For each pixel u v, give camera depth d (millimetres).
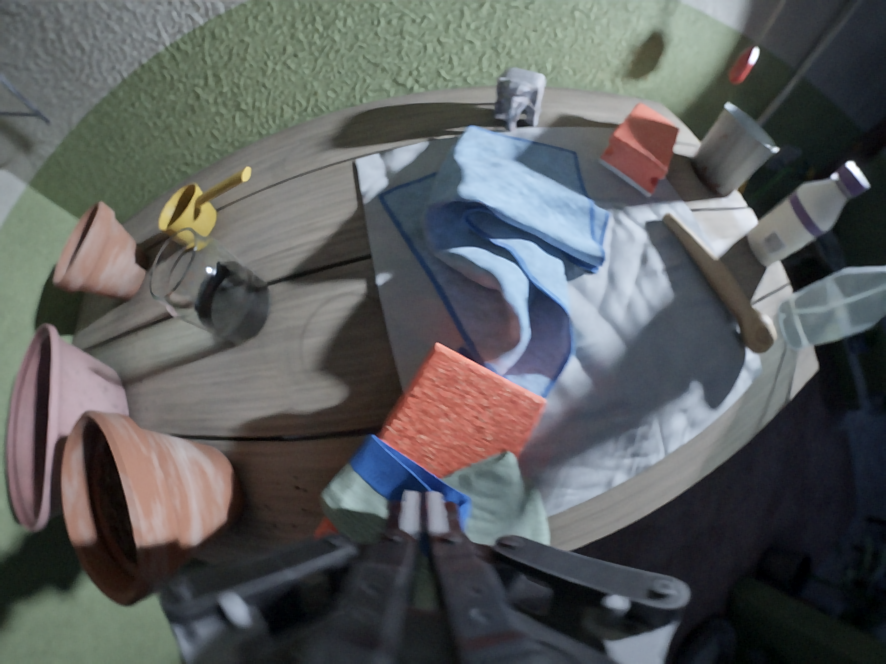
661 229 226
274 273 231
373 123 300
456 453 133
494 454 132
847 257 622
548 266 196
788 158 411
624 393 177
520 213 200
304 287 224
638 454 159
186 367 204
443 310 208
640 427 166
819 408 695
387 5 199
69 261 160
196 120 249
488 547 69
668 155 208
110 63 108
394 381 195
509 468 123
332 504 116
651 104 328
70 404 105
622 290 205
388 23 223
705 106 331
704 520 670
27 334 143
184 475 108
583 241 207
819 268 764
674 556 633
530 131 278
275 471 171
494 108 301
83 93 110
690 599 506
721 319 188
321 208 253
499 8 215
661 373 179
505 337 185
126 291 224
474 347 190
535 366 188
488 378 146
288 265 233
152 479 79
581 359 190
